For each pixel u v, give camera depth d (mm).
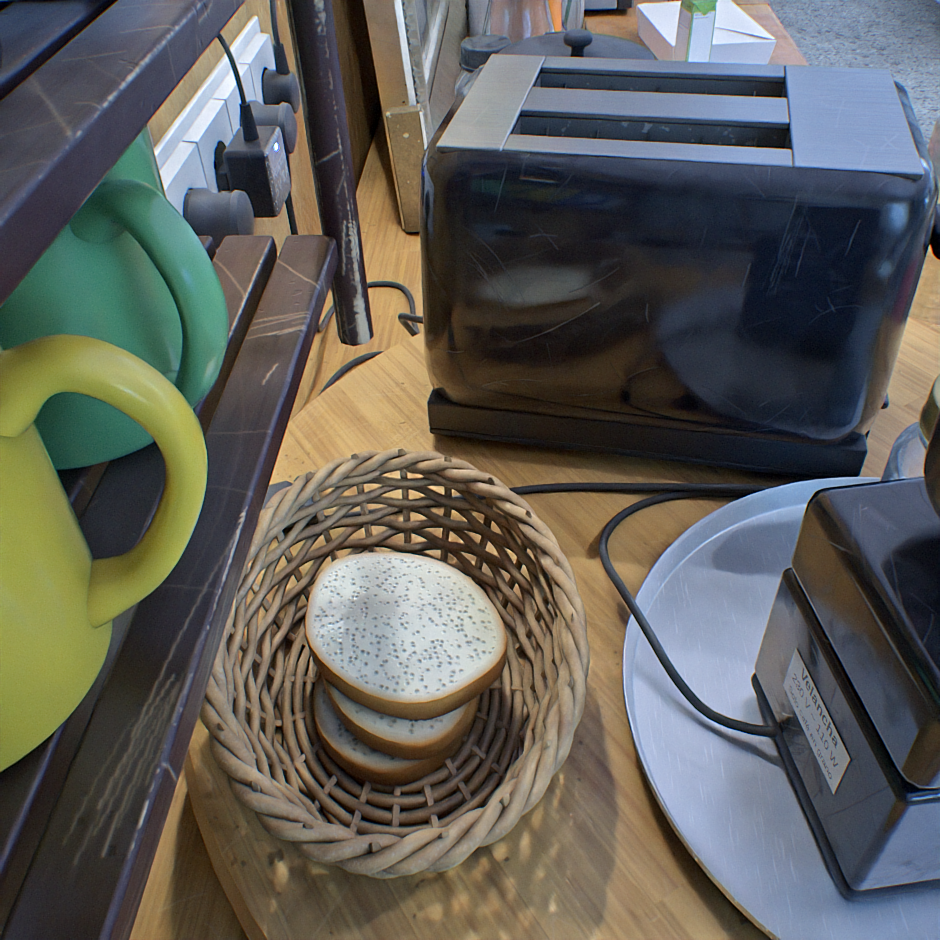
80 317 242
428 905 364
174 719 209
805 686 358
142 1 220
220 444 281
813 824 367
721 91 523
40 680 194
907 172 415
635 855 376
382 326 892
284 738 419
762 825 379
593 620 467
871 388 481
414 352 652
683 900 362
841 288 442
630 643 443
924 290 807
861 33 4169
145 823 191
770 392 488
